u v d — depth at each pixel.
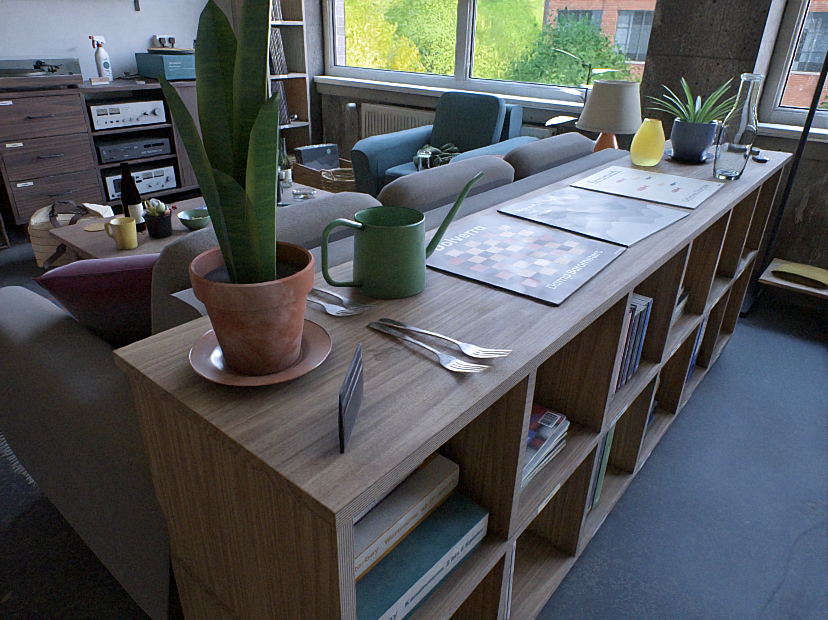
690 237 1.212
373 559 0.774
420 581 0.780
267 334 0.648
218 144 0.636
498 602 0.987
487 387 0.679
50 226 2.859
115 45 3.651
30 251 3.129
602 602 1.304
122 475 0.884
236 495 0.657
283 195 2.699
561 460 1.094
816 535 1.492
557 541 1.346
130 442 0.899
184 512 0.794
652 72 2.895
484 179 1.580
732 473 1.694
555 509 1.317
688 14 2.715
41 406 1.057
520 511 0.977
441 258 1.034
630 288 0.984
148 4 3.729
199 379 0.679
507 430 0.843
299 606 0.645
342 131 4.814
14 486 1.579
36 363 1.097
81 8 3.449
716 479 1.669
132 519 0.924
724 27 2.641
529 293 0.908
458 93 3.378
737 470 1.706
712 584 1.353
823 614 1.290
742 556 1.427
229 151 0.647
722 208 1.383
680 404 1.876
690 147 1.817
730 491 1.627
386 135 3.333
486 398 0.668
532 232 1.176
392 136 3.309
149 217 2.109
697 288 1.653
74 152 3.230
